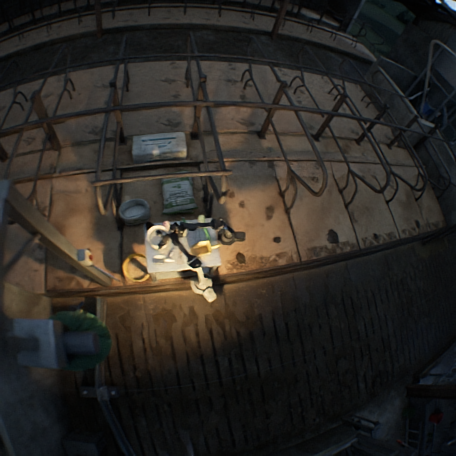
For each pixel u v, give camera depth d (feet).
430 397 7.536
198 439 7.668
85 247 9.594
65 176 10.493
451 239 15.054
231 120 13.869
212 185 9.365
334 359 10.032
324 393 9.246
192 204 10.552
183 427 7.834
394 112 16.462
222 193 7.940
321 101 16.662
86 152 11.561
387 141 16.614
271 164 12.877
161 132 12.673
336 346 10.320
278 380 9.331
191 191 10.684
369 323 11.042
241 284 10.904
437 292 12.639
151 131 12.590
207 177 9.999
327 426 8.474
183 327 9.723
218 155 7.994
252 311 10.471
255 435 8.050
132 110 12.774
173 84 14.515
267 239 11.208
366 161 14.393
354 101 17.971
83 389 7.472
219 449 7.555
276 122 14.507
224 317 10.181
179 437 7.607
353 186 13.580
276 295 10.952
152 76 14.619
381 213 13.244
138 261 9.100
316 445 7.285
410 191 14.799
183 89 14.427
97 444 6.322
